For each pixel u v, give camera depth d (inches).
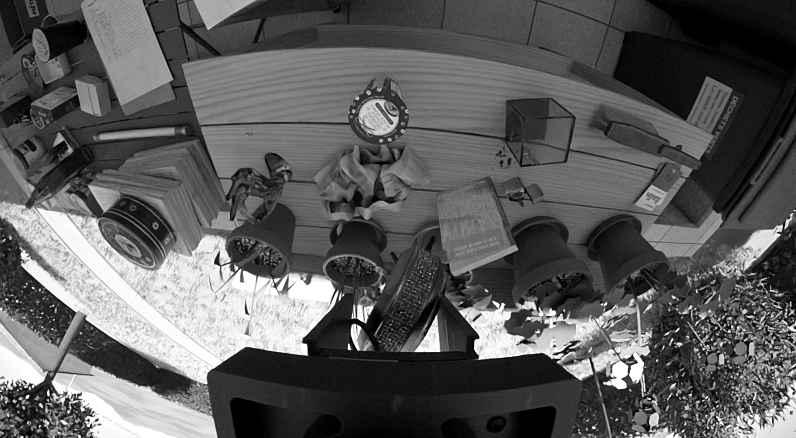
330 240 22.73
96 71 17.13
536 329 14.01
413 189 19.72
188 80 14.25
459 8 34.64
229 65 13.71
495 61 12.85
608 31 31.57
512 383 2.07
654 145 11.92
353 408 2.06
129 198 17.91
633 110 12.84
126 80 18.00
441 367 2.56
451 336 4.26
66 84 17.50
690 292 71.16
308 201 21.17
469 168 17.88
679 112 22.67
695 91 19.24
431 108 15.18
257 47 17.01
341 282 19.87
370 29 29.21
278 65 13.80
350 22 37.76
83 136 22.67
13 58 13.29
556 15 32.30
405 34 29.35
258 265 21.36
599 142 14.99
